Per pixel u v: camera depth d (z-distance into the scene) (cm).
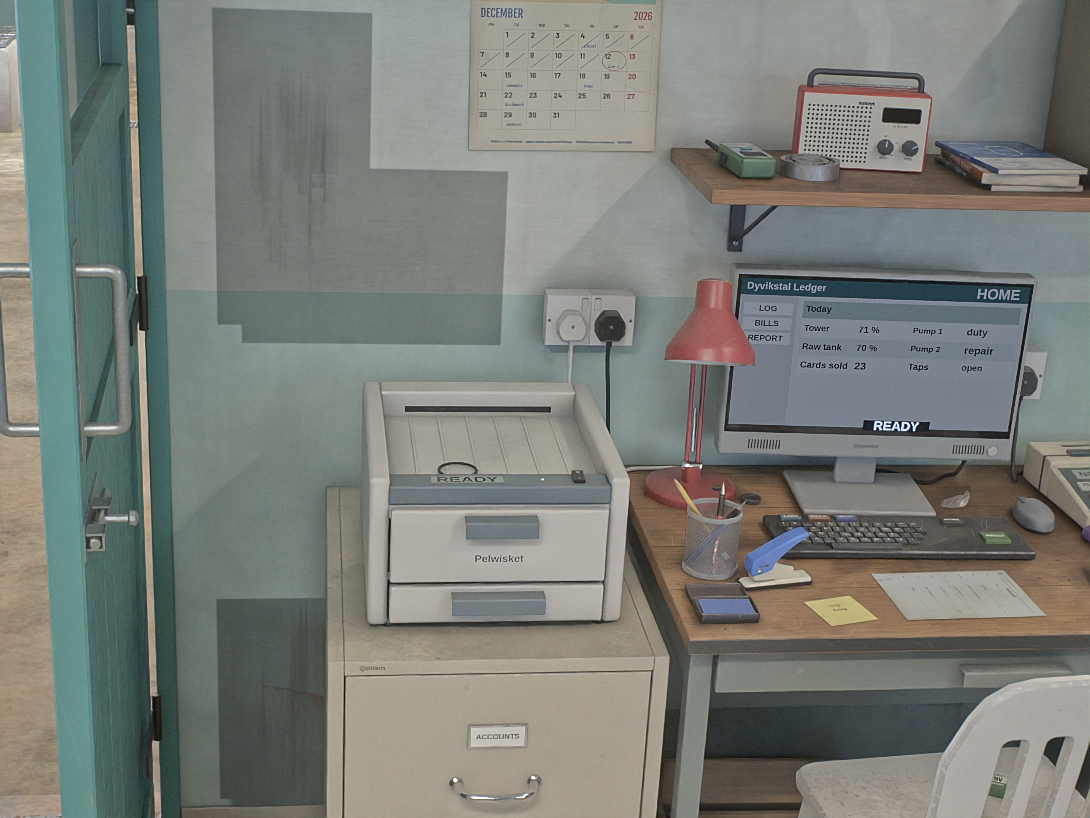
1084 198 244.1
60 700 186.5
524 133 260.7
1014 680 234.5
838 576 245.4
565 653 227.3
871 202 240.2
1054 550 258.2
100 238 213.9
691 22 258.0
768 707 303.8
